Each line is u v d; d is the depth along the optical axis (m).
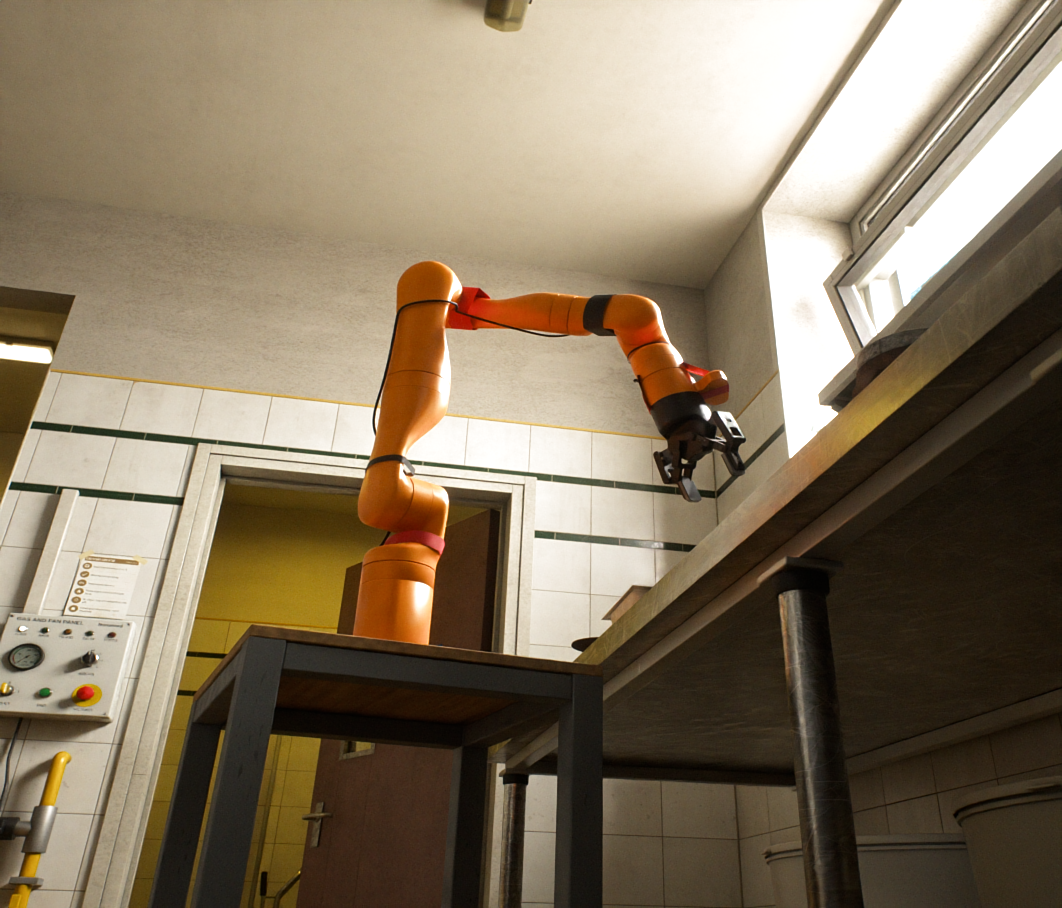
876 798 2.282
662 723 1.937
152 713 2.775
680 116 3.220
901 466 0.885
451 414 3.482
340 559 6.020
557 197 3.572
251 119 3.259
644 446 3.584
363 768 3.414
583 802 1.145
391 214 3.667
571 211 3.638
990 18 2.825
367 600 1.346
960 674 1.575
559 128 3.274
